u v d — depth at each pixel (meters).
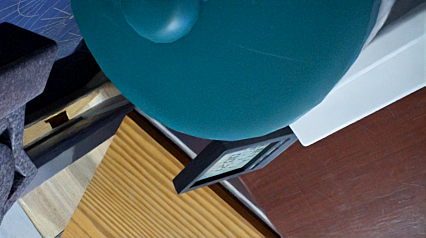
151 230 0.946
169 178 0.855
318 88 0.186
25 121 1.507
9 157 0.231
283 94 0.194
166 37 0.172
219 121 0.216
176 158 0.827
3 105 0.191
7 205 0.249
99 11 0.221
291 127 0.391
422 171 0.417
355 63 0.320
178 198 0.868
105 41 0.227
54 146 1.280
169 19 0.165
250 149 0.406
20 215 2.577
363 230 0.474
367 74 0.341
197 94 0.215
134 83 0.231
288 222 0.515
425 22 0.288
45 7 0.802
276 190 0.503
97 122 1.372
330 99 0.363
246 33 0.190
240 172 0.447
